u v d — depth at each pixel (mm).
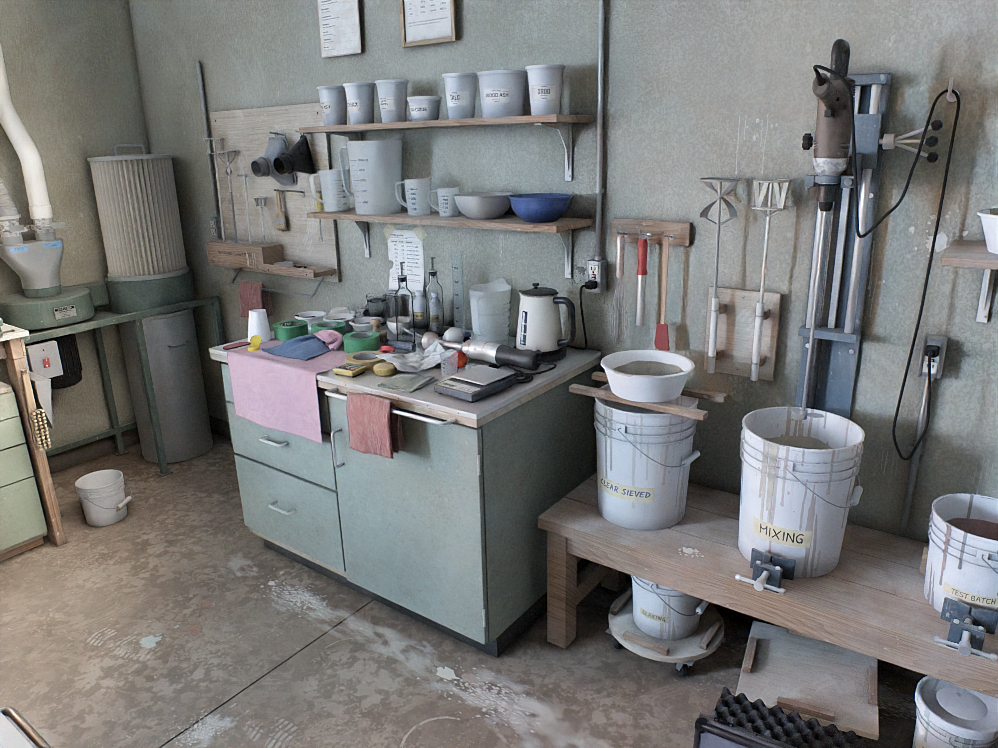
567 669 2185
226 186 3396
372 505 2297
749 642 2113
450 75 2299
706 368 2206
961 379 1821
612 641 2304
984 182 1684
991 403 1794
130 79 3596
